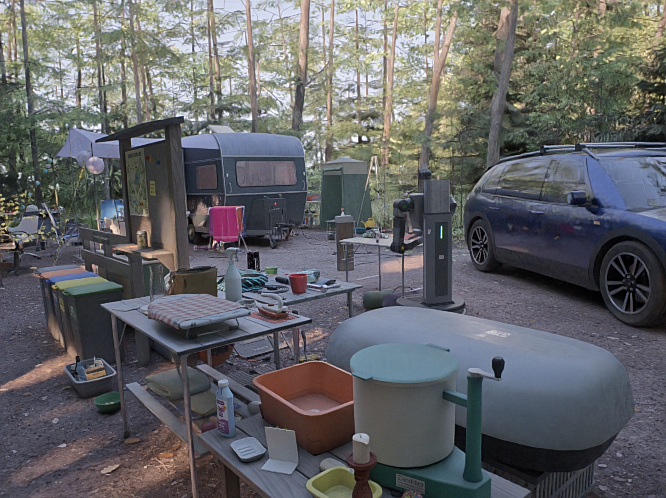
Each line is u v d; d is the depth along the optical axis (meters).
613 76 11.117
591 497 1.938
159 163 2.919
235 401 2.335
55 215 11.726
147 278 4.086
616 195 4.442
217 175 9.935
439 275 4.057
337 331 2.445
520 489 1.364
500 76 12.010
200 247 9.937
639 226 3.994
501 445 1.665
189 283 2.383
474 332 2.057
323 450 1.592
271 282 3.031
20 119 17.139
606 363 1.694
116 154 11.683
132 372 3.489
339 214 14.108
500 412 1.645
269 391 1.714
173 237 2.850
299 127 16.561
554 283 5.949
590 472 1.961
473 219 7.048
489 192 6.621
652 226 3.884
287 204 10.848
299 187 10.917
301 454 1.596
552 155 5.467
